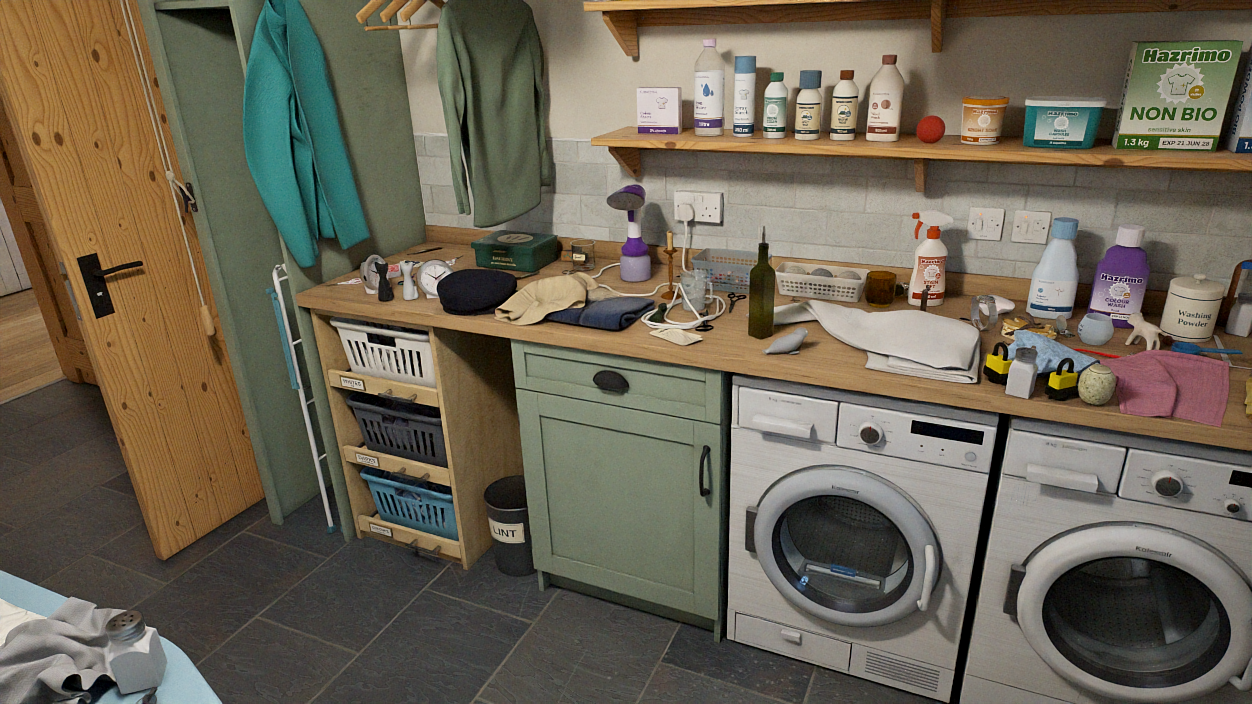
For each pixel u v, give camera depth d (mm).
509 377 2652
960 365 1677
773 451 1940
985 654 1908
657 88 2188
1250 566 1579
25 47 2079
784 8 2086
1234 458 1513
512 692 2106
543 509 2305
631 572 2265
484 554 2654
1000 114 1852
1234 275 1869
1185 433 1490
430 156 2768
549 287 2140
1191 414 1512
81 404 3832
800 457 1915
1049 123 1794
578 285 2103
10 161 3599
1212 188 1864
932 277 2070
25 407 3821
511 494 2620
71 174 2226
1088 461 1628
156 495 2603
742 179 2331
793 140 2046
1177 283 1825
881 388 1709
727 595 2248
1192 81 1675
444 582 2529
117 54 2289
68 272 2258
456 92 2029
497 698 2089
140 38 2340
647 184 2463
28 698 930
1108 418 1538
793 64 2149
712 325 2025
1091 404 1557
